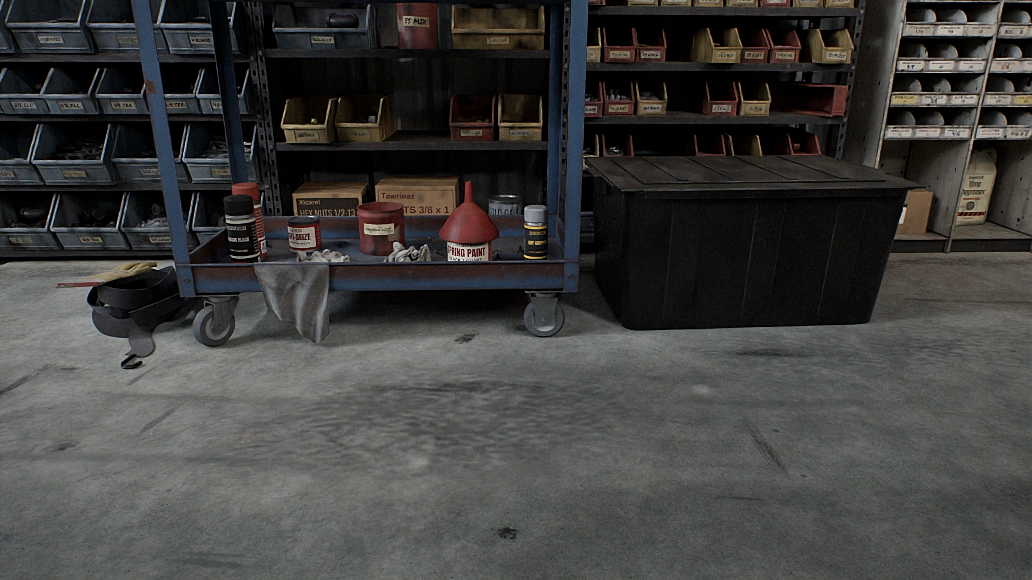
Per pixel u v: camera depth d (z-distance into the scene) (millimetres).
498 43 2132
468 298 1977
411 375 1517
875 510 1084
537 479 1157
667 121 2211
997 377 1522
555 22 1859
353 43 2113
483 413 1363
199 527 1039
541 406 1390
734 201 1643
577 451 1238
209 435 1282
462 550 995
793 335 1736
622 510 1082
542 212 1630
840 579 944
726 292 1735
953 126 2271
